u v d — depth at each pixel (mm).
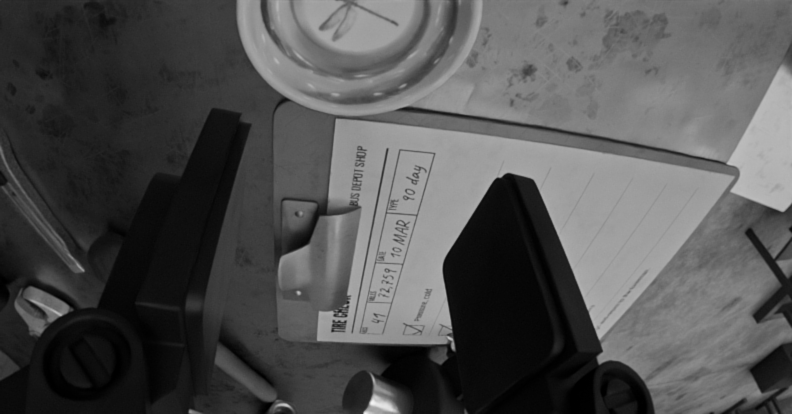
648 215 280
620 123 230
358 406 331
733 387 3584
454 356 370
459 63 179
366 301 324
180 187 53
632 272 327
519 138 231
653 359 2681
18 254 272
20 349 374
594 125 230
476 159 238
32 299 287
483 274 82
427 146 229
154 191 61
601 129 232
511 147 233
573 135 232
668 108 223
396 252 287
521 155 237
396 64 191
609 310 365
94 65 183
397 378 384
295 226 263
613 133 235
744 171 527
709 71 206
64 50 175
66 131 206
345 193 249
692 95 217
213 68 193
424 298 326
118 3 165
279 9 162
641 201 270
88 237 264
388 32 179
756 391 3919
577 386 59
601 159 242
